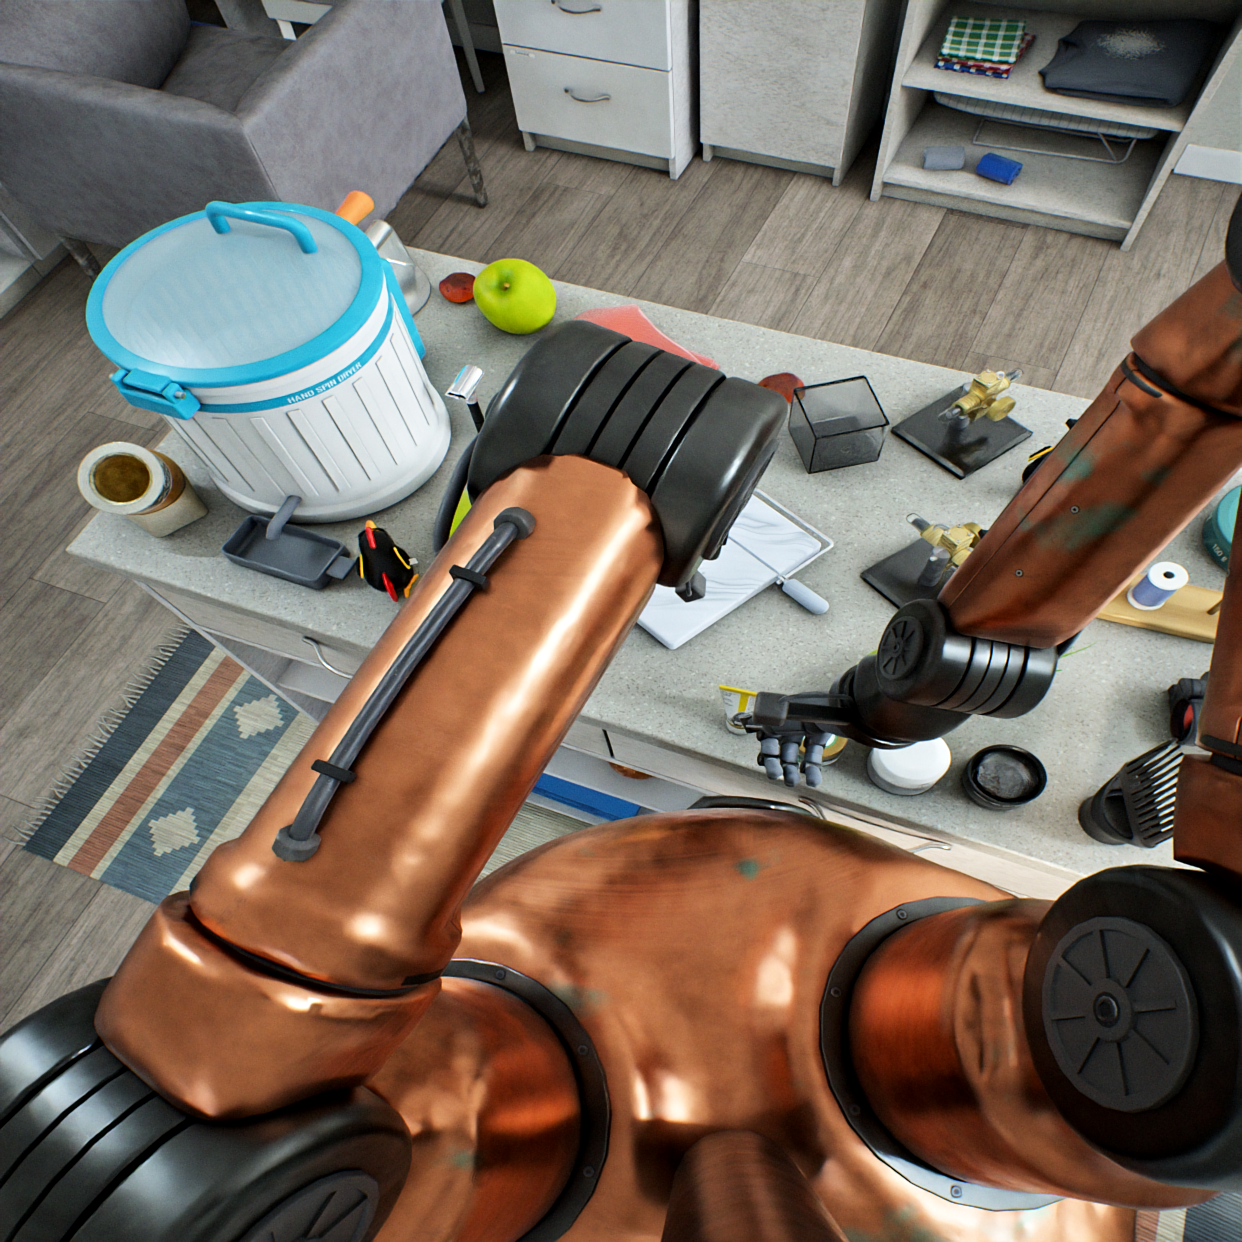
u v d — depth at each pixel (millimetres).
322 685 1604
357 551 1133
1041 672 542
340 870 313
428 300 1308
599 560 345
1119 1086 318
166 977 307
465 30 2730
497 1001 461
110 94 1855
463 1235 380
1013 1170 385
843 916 495
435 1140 376
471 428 1206
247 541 1142
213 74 2232
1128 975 326
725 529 374
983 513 1109
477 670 331
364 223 2199
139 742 2011
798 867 514
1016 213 2532
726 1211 251
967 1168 414
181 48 2325
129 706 2051
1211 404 405
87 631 2143
